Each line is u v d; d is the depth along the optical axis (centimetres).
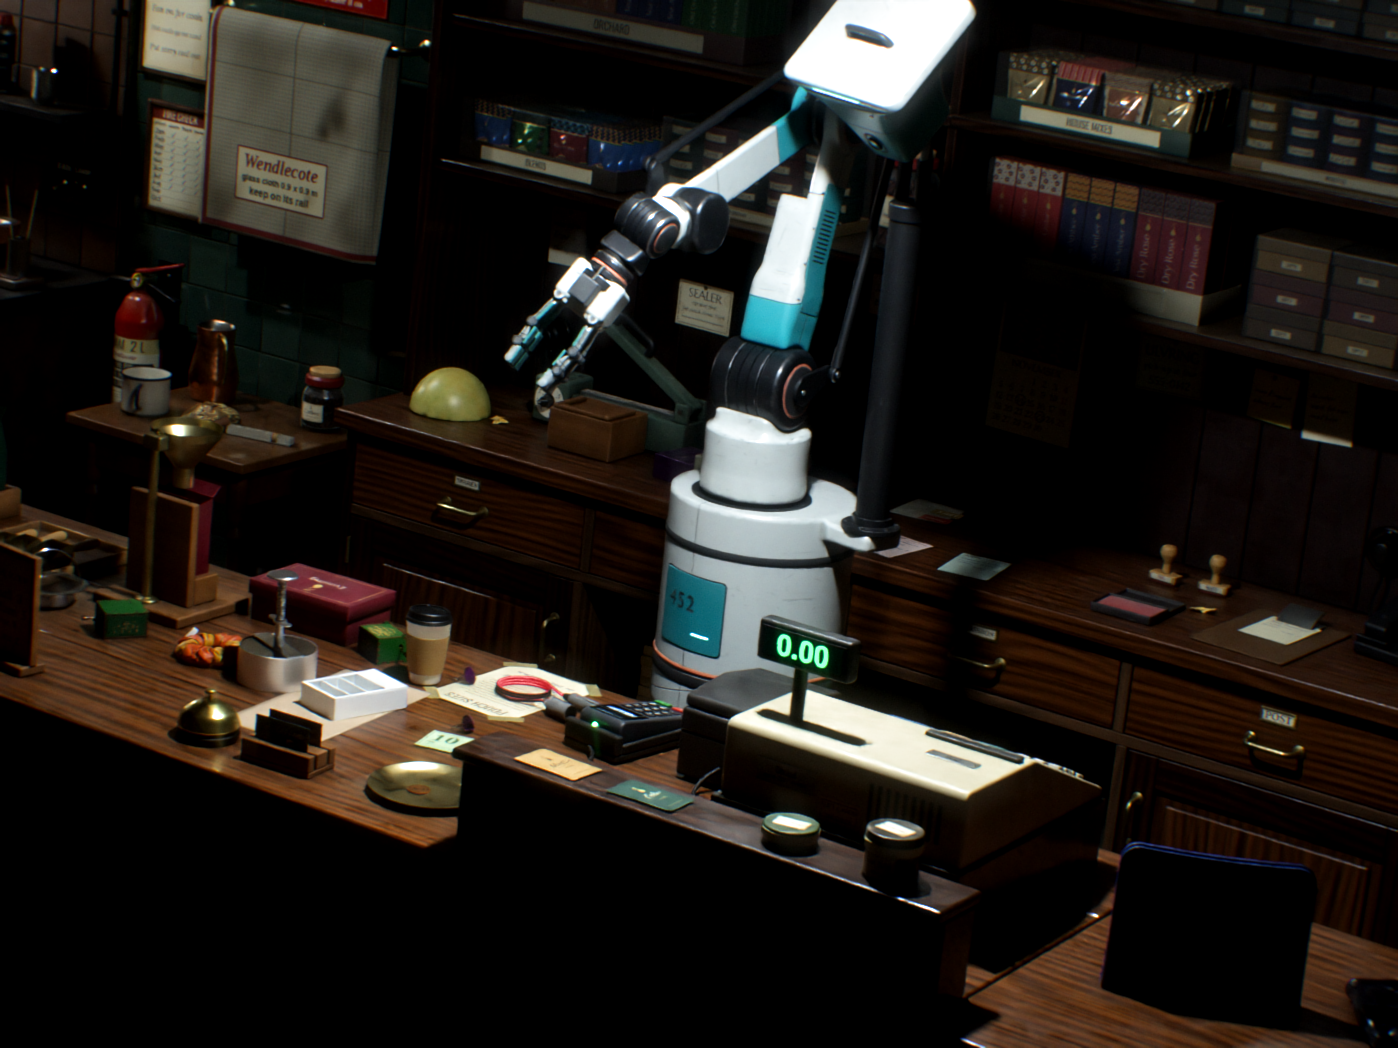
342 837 438.5
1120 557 597.4
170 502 504.5
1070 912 431.9
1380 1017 402.9
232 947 457.6
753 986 406.5
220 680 483.0
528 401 659.9
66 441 725.7
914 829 400.7
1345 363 550.4
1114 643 557.7
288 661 479.4
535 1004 430.2
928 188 498.9
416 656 487.7
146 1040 470.8
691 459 613.9
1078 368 601.2
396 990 443.2
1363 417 573.1
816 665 425.7
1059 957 417.6
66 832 471.7
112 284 715.9
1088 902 435.8
